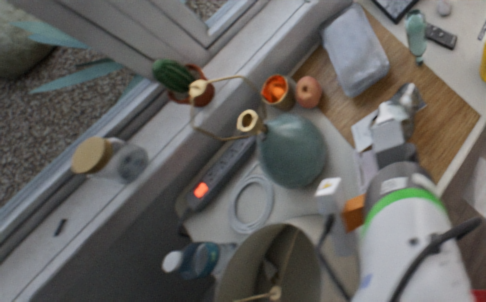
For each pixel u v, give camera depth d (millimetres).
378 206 344
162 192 888
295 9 963
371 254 303
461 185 1578
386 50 1039
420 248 283
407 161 427
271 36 932
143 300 1047
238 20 927
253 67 896
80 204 776
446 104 959
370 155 910
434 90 978
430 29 1040
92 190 787
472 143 915
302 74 1021
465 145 911
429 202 344
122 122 807
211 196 878
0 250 725
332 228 405
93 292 871
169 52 808
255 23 951
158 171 807
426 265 268
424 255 268
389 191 357
